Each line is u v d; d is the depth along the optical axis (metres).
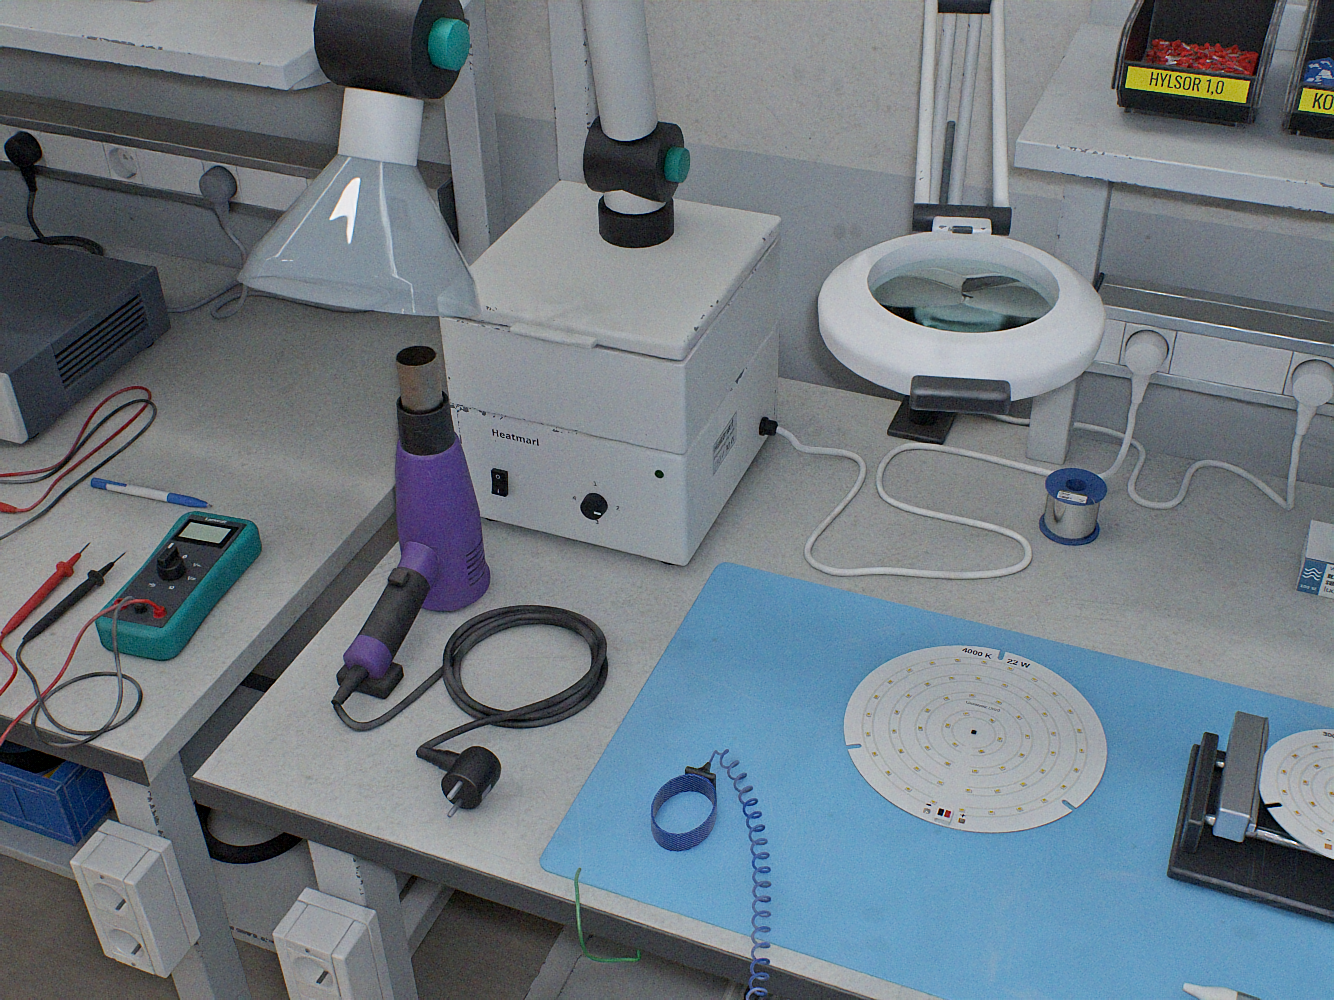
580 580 1.478
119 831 1.463
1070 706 1.327
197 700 1.359
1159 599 1.440
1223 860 1.173
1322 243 1.466
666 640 1.408
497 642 1.410
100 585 1.483
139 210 2.035
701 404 1.406
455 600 1.435
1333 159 1.119
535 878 1.195
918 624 1.416
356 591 1.471
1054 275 1.026
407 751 1.304
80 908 2.303
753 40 1.571
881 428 1.671
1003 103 1.211
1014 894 1.172
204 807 2.182
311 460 1.643
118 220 2.060
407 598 1.375
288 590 1.474
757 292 1.492
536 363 1.398
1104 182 1.421
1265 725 1.203
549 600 1.455
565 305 1.383
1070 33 1.446
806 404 1.711
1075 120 1.182
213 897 1.566
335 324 1.868
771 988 1.140
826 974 1.120
